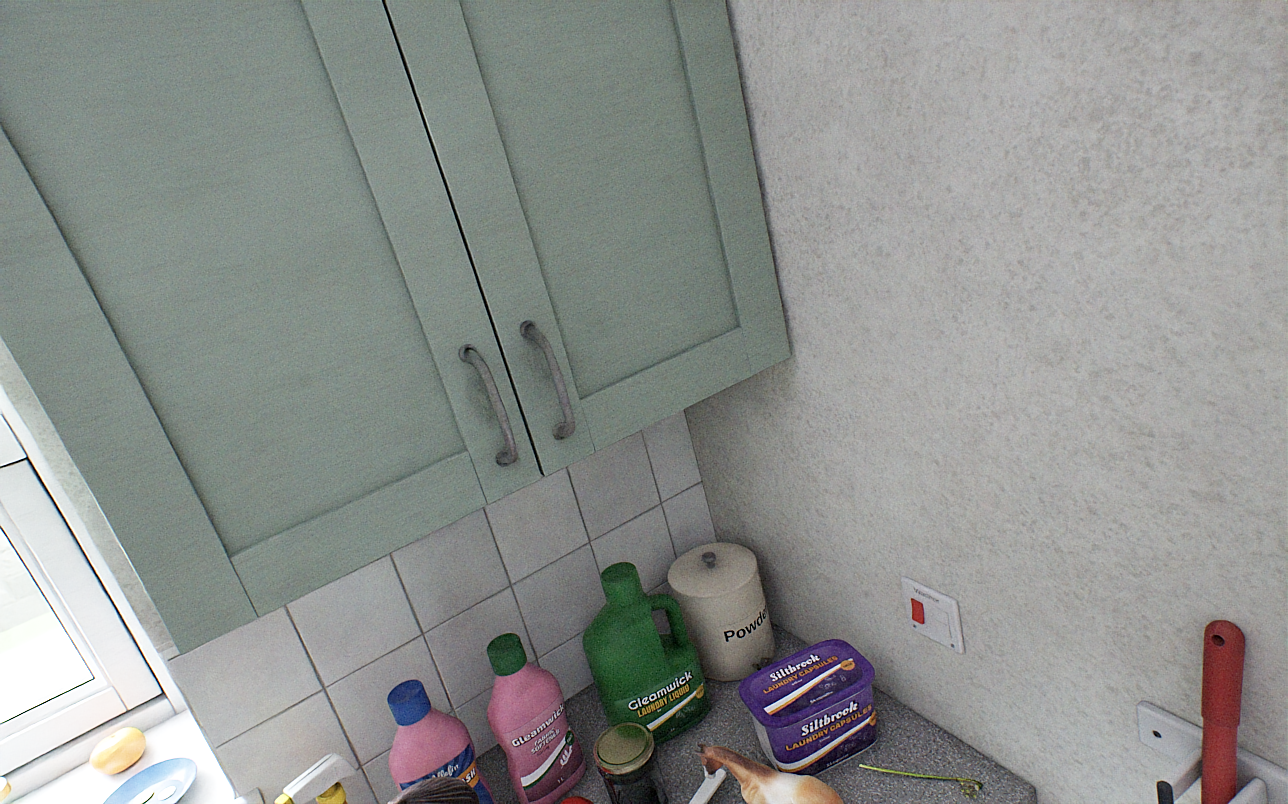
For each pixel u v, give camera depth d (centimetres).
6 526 126.7
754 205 104.5
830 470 117.7
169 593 78.0
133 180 71.3
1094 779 99.6
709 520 154.3
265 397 79.8
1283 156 60.1
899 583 115.2
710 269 103.8
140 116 70.8
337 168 79.3
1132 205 69.3
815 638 140.3
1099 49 66.8
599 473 139.7
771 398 122.7
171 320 74.6
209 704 114.2
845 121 90.6
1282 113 59.3
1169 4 62.0
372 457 86.1
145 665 138.8
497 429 91.9
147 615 108.2
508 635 120.2
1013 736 108.4
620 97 93.0
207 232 74.8
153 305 73.7
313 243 79.4
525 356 92.0
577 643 143.9
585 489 138.8
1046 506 88.9
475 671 134.5
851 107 89.2
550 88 88.6
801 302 108.3
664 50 94.8
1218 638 77.4
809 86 92.9
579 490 138.2
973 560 101.3
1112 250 72.2
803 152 97.6
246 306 77.5
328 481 84.3
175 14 70.8
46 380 70.2
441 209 84.2
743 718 130.8
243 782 118.7
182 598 78.7
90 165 69.7
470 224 86.0
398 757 114.4
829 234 99.2
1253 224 63.0
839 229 97.6
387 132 80.2
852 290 99.7
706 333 105.4
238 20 73.1
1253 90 60.1
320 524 83.9
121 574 105.8
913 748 118.2
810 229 101.6
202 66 72.4
